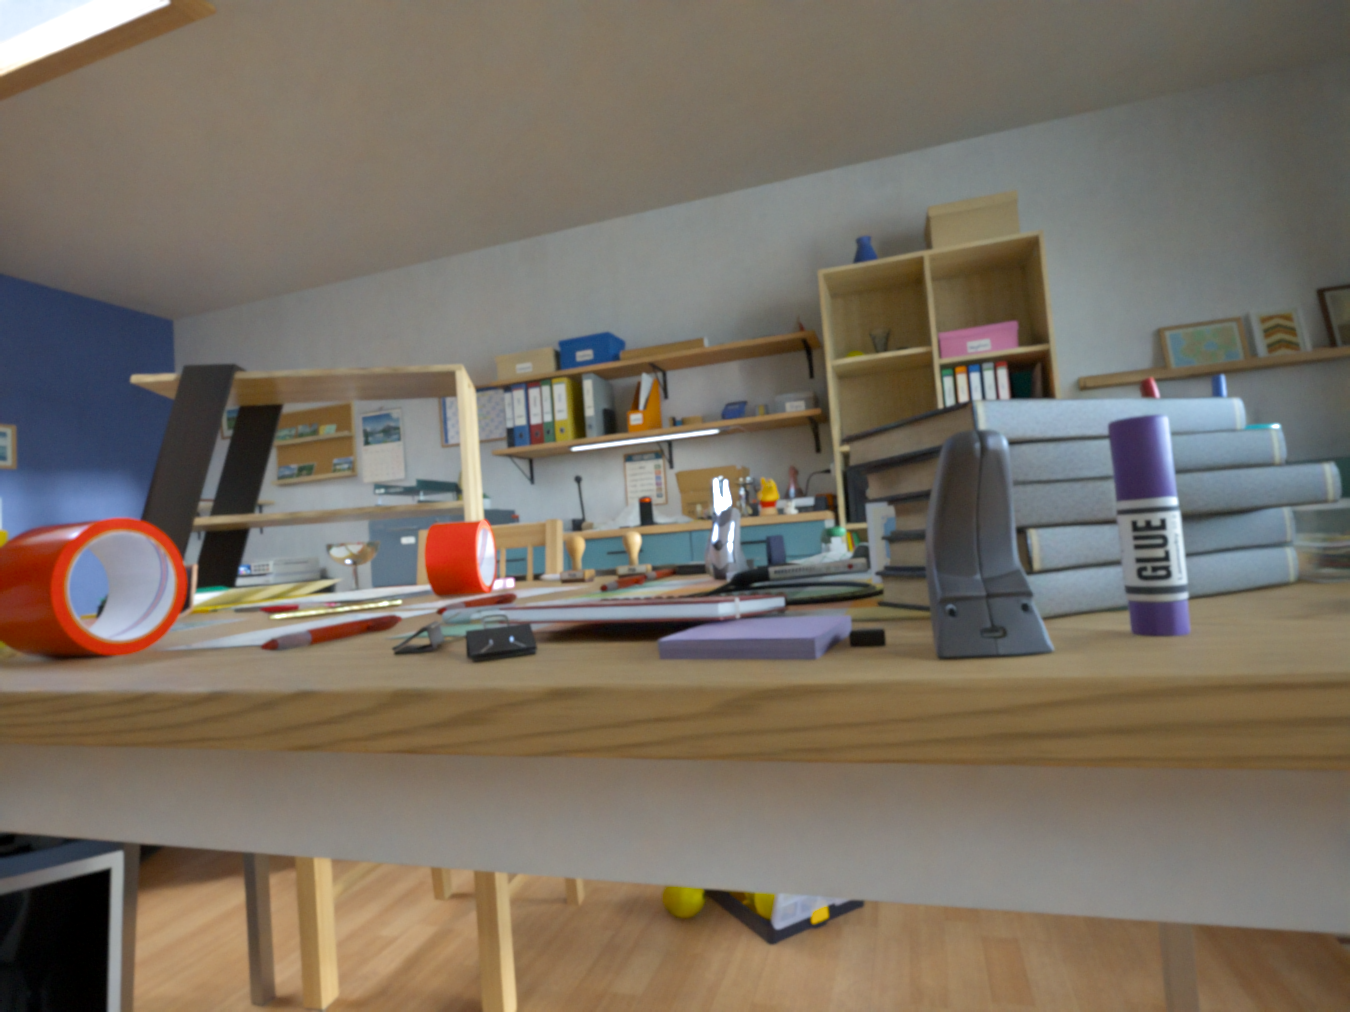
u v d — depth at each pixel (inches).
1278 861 9.53
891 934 54.03
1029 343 125.84
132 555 21.61
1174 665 8.74
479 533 36.62
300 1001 51.23
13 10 94.03
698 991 49.02
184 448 73.24
